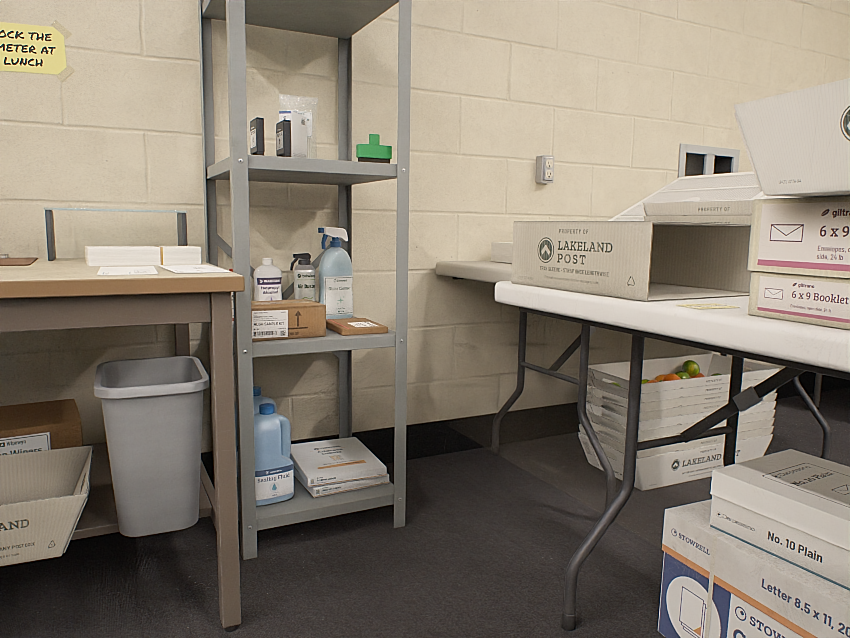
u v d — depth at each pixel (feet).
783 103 2.566
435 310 7.616
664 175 8.968
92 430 6.111
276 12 5.795
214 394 4.106
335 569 5.210
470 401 8.018
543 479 7.167
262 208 6.546
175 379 4.906
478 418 8.085
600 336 8.840
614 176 8.565
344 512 5.711
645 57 8.527
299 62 6.511
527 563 5.354
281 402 6.918
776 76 9.732
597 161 8.402
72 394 5.991
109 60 5.753
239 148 4.864
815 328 2.637
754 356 2.994
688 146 9.064
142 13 5.819
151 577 5.035
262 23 6.118
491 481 7.087
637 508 6.451
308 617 4.561
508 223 7.911
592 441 6.273
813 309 2.737
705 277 4.323
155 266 4.748
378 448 7.504
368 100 6.893
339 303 6.570
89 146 5.776
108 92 5.785
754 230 2.972
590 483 7.073
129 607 4.633
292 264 6.381
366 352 7.288
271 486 5.592
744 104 2.755
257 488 5.540
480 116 7.531
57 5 5.518
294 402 6.984
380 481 6.093
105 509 4.580
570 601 4.429
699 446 7.114
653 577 5.163
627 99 8.487
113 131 5.846
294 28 6.261
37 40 5.486
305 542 5.646
